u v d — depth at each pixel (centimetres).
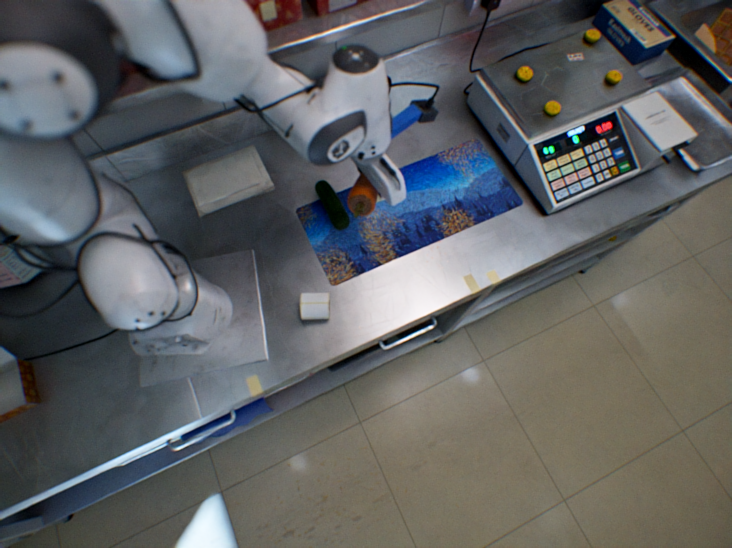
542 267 123.0
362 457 159.9
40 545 147.9
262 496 154.5
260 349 85.9
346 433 163.0
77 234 44.3
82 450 79.2
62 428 80.6
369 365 157.2
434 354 175.1
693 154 106.6
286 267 93.9
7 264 91.7
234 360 85.0
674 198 102.0
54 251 94.7
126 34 31.9
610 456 161.1
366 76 55.8
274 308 90.2
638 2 119.8
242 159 103.8
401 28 99.6
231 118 99.0
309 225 97.7
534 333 179.0
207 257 94.6
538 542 150.0
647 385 171.4
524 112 95.7
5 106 25.8
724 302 185.4
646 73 117.5
